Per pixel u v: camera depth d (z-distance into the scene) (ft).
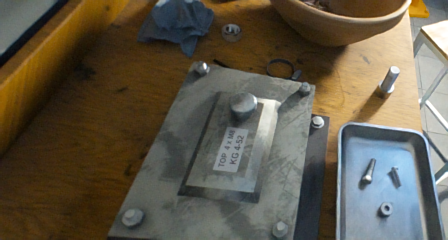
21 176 1.174
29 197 1.145
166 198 0.923
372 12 2.255
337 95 1.880
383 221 1.463
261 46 1.921
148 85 1.544
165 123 1.052
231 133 1.047
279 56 1.919
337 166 1.460
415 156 1.731
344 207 1.442
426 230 1.496
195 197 0.948
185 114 1.092
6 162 1.185
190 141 1.043
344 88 1.930
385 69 2.147
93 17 1.528
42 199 1.154
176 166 0.983
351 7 2.342
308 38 2.011
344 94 1.901
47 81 1.325
